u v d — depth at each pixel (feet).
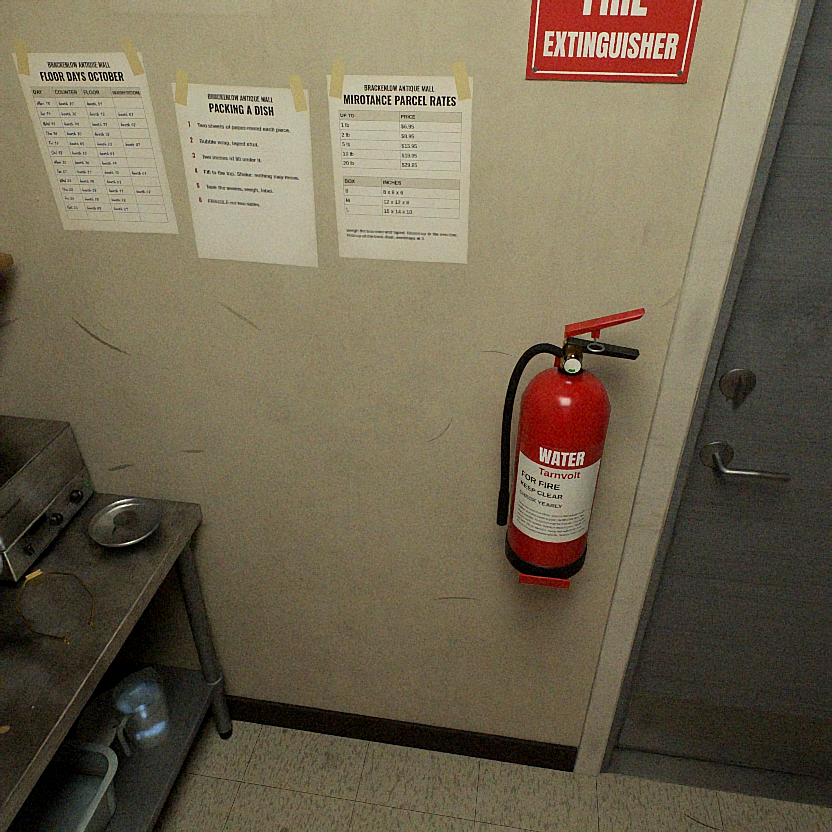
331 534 5.027
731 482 4.534
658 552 4.633
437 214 3.647
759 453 4.386
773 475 4.221
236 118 3.547
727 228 3.412
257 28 3.309
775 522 4.648
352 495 4.794
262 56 3.372
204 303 4.164
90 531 4.648
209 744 6.262
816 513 4.558
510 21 3.127
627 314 3.440
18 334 4.510
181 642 6.011
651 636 5.406
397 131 3.456
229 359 4.351
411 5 3.155
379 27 3.224
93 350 4.482
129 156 3.745
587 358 3.957
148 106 3.586
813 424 4.219
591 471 3.780
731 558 4.870
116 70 3.514
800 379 4.078
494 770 6.071
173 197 3.834
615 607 4.903
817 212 3.576
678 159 3.322
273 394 4.442
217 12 3.299
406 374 4.205
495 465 4.463
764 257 3.739
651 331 3.809
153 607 5.812
